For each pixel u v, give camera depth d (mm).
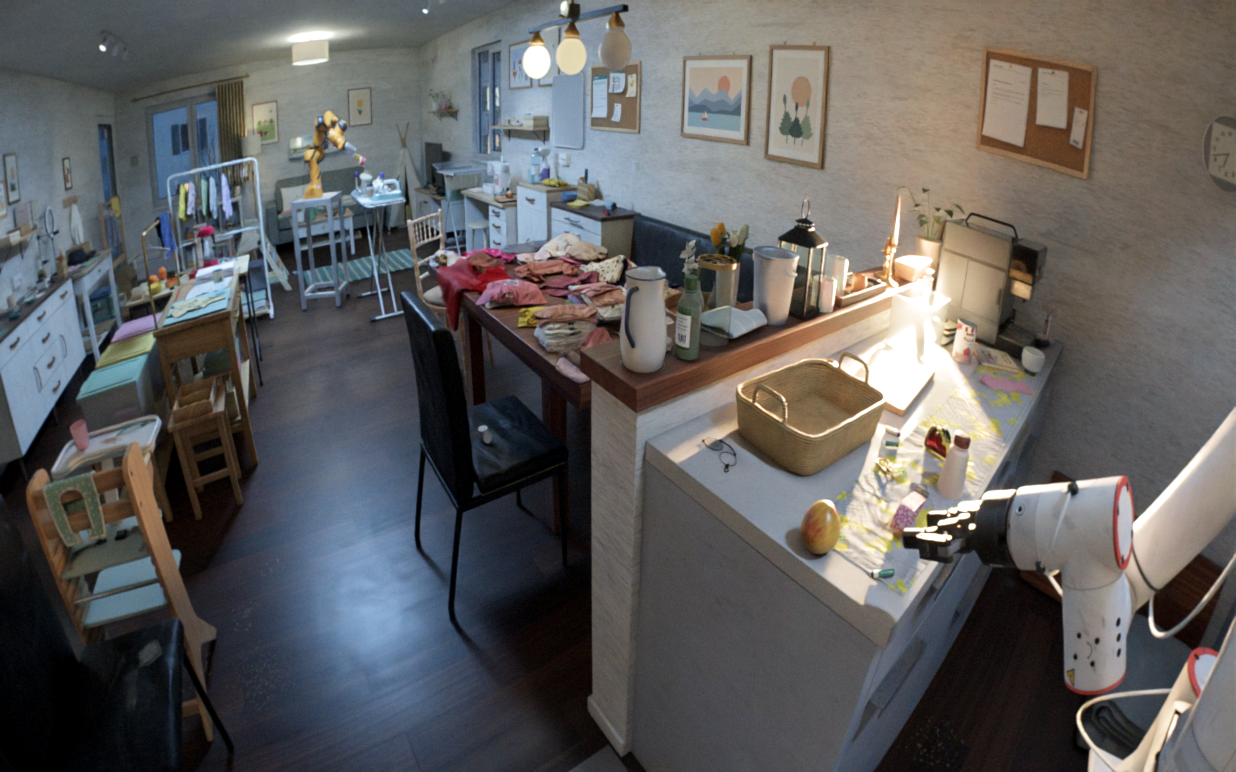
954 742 1425
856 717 822
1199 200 1215
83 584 1149
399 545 2236
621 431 1196
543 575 2158
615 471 1246
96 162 4540
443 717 1561
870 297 1714
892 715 1134
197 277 2735
